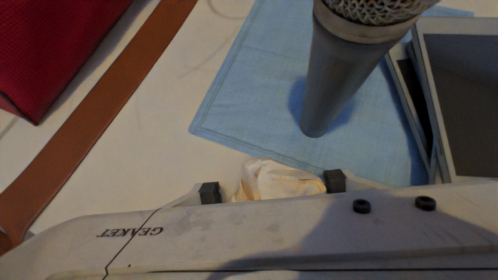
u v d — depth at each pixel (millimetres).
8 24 162
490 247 68
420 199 87
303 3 253
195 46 244
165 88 228
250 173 147
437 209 84
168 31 253
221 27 251
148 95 227
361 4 77
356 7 75
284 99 213
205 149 202
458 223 77
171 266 78
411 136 191
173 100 223
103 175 201
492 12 230
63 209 193
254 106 213
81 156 208
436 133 154
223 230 90
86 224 109
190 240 87
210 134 206
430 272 64
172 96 224
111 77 236
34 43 182
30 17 171
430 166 157
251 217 96
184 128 211
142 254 84
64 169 204
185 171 197
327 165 188
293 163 191
